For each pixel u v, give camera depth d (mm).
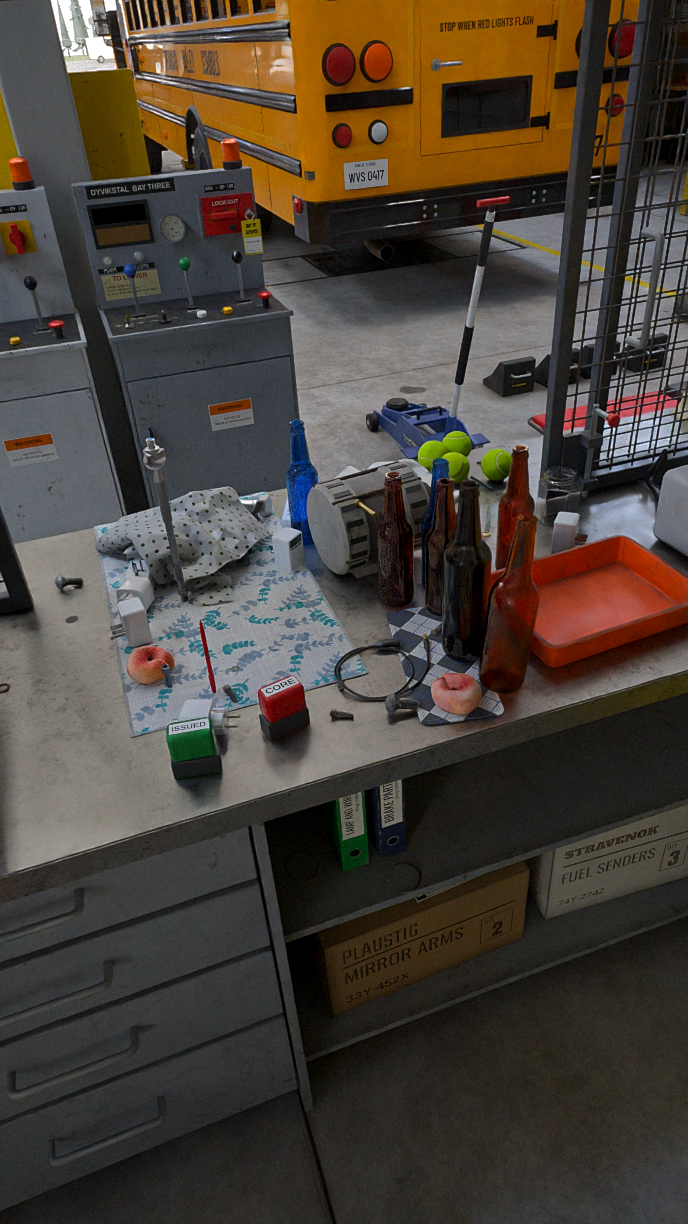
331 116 5022
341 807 1342
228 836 1108
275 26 5023
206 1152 1560
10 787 1067
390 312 6122
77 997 1121
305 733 1116
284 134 5439
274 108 5494
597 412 1490
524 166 5578
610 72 5424
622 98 5507
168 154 15491
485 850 1457
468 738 1097
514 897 1643
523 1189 1483
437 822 1514
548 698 1147
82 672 1255
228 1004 1321
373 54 4874
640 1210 1451
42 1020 1185
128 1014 1246
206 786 1047
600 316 1489
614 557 1414
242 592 1409
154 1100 1399
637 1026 1704
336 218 5270
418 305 6232
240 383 2923
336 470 3955
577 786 1567
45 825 1011
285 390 2993
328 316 6130
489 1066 1655
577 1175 1497
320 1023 1623
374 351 5399
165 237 2905
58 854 973
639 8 1235
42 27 2587
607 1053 1664
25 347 2631
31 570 1513
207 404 2924
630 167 1306
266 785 1043
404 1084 1636
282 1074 1497
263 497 1615
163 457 1241
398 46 4945
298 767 1065
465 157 5416
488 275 6840
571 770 1601
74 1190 1524
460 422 3854
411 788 1585
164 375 3020
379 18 4837
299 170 5259
